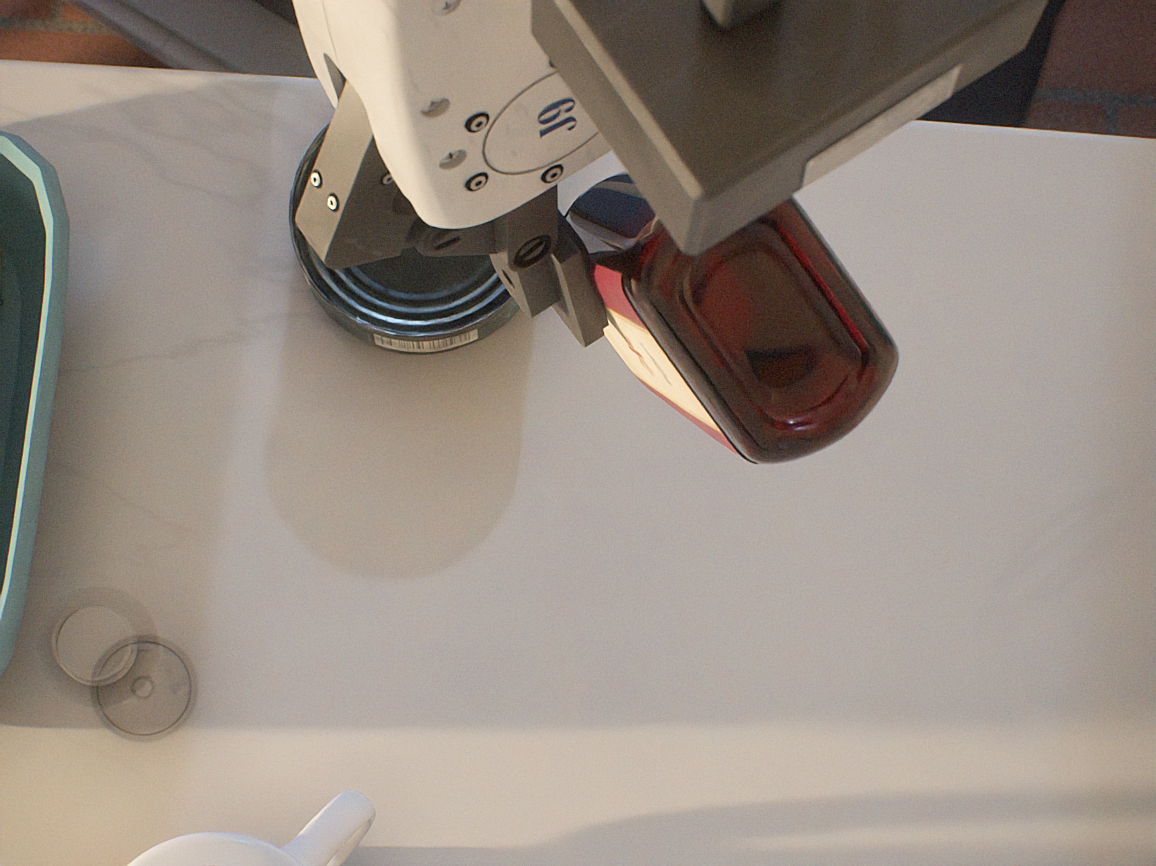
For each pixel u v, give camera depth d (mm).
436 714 993
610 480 1010
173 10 1825
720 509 1009
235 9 1826
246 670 995
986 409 1017
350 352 1017
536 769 990
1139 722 997
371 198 585
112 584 1000
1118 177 1034
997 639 1002
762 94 442
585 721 994
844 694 997
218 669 995
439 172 563
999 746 995
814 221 1029
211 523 1005
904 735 995
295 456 1010
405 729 992
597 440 1013
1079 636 1002
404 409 1013
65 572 1000
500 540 1005
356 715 993
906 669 999
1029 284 1026
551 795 989
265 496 1007
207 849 900
